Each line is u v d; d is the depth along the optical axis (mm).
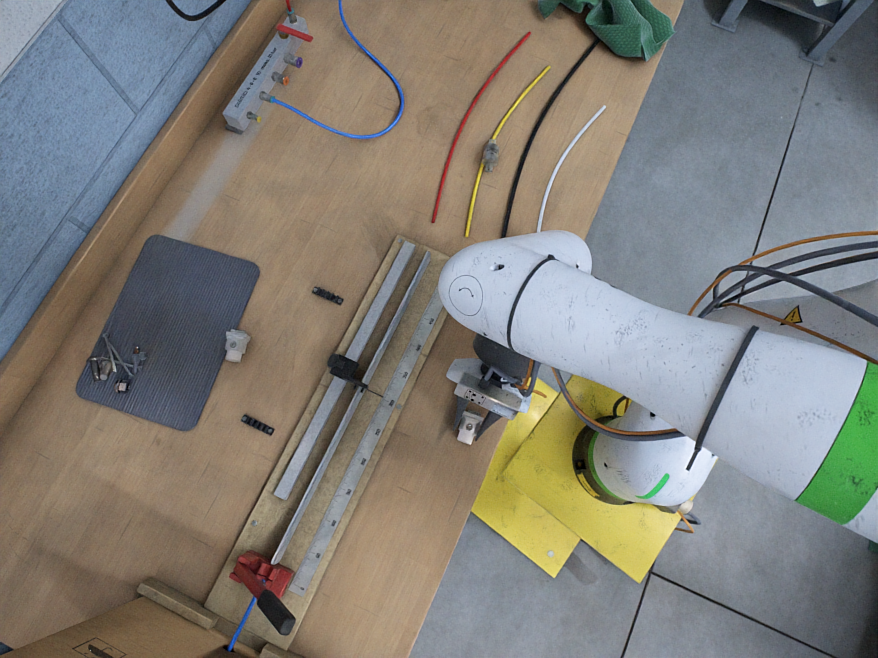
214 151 973
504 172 968
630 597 1590
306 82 1014
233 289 898
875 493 352
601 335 472
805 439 373
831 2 1982
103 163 826
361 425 834
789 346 407
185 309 888
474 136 987
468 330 889
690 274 1866
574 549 1624
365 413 839
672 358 437
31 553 789
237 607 764
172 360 865
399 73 1022
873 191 1963
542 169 971
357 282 909
